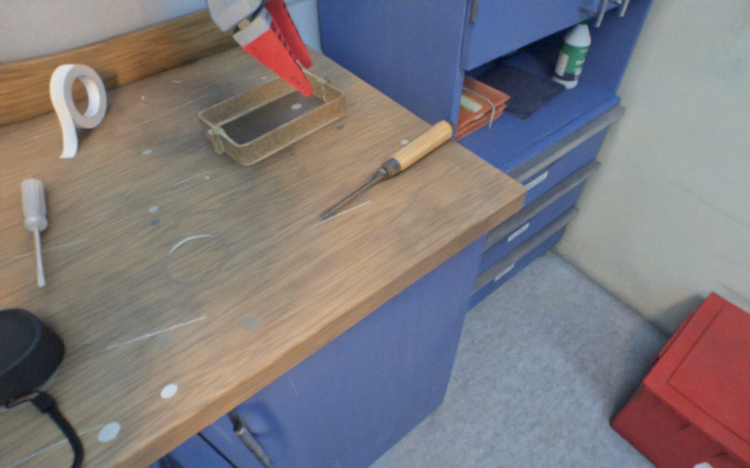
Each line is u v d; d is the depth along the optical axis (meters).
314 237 0.507
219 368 0.400
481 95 1.007
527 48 1.284
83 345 0.416
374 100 0.704
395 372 0.784
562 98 1.122
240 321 0.433
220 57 0.811
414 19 0.692
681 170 1.128
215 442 0.512
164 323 0.433
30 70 0.652
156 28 0.728
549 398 1.287
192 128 0.657
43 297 0.454
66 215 0.537
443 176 0.577
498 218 0.555
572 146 1.046
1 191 0.569
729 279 1.159
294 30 0.450
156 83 0.752
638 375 1.326
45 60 0.656
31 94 0.669
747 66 0.919
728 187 1.052
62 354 0.405
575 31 1.053
